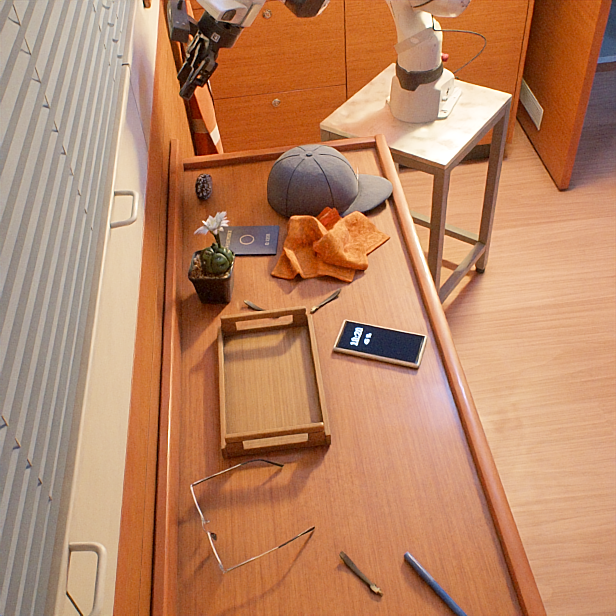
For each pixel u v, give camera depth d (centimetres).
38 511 52.8
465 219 269.6
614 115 310.3
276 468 113.3
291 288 141.0
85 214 76.8
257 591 100.1
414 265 141.4
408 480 110.4
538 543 181.6
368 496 108.9
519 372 218.8
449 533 104.1
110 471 81.6
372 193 156.6
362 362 126.9
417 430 116.5
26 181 59.8
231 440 112.2
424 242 262.2
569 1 248.9
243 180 166.6
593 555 178.6
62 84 71.8
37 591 51.0
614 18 370.5
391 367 125.8
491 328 231.6
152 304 120.2
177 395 120.8
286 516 107.6
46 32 72.1
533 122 294.2
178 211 151.3
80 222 72.4
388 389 122.5
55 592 52.2
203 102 213.7
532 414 208.1
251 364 127.5
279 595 99.5
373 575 100.6
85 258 72.2
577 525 184.2
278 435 112.6
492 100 203.1
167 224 146.5
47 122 66.7
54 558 54.0
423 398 120.8
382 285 139.9
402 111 197.8
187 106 220.5
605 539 181.2
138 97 132.1
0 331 48.7
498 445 201.7
